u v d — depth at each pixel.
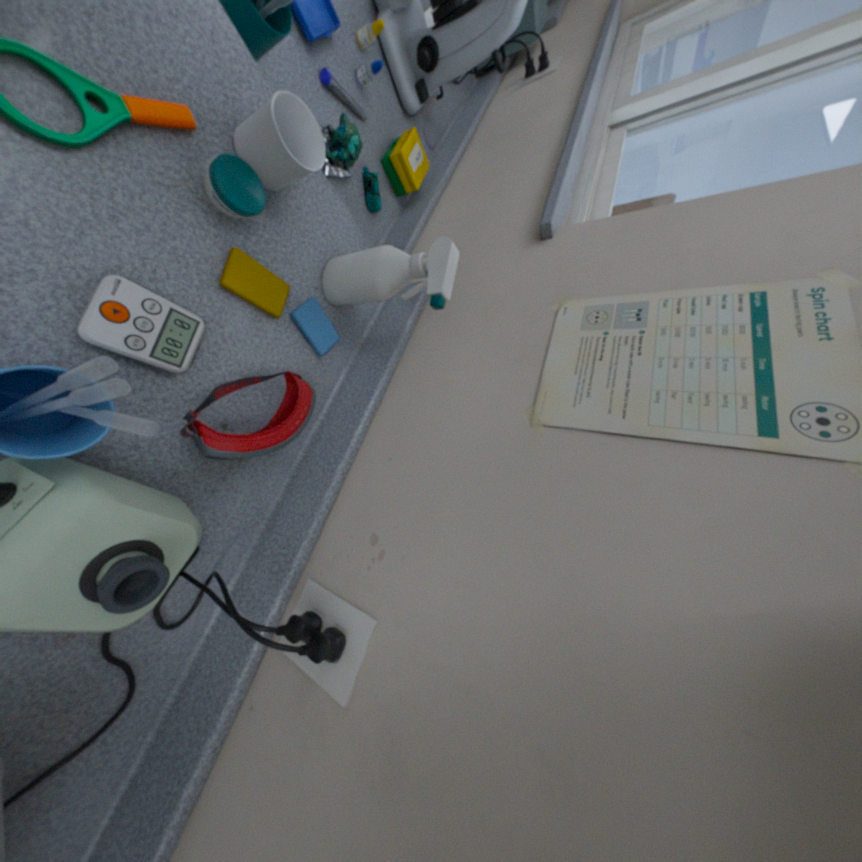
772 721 0.199
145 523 0.262
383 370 0.514
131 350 0.296
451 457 0.400
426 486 0.395
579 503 0.309
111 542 0.245
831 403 0.261
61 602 0.225
